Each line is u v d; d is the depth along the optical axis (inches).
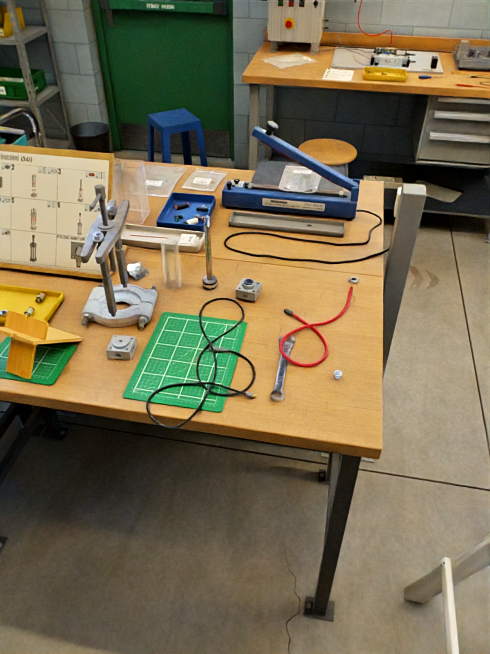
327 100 144.96
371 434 43.92
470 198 134.35
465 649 63.78
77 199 58.40
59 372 48.86
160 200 73.76
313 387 47.79
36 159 58.28
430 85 111.75
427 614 66.72
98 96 157.04
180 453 84.61
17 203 59.60
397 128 146.08
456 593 68.65
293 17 123.94
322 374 49.00
